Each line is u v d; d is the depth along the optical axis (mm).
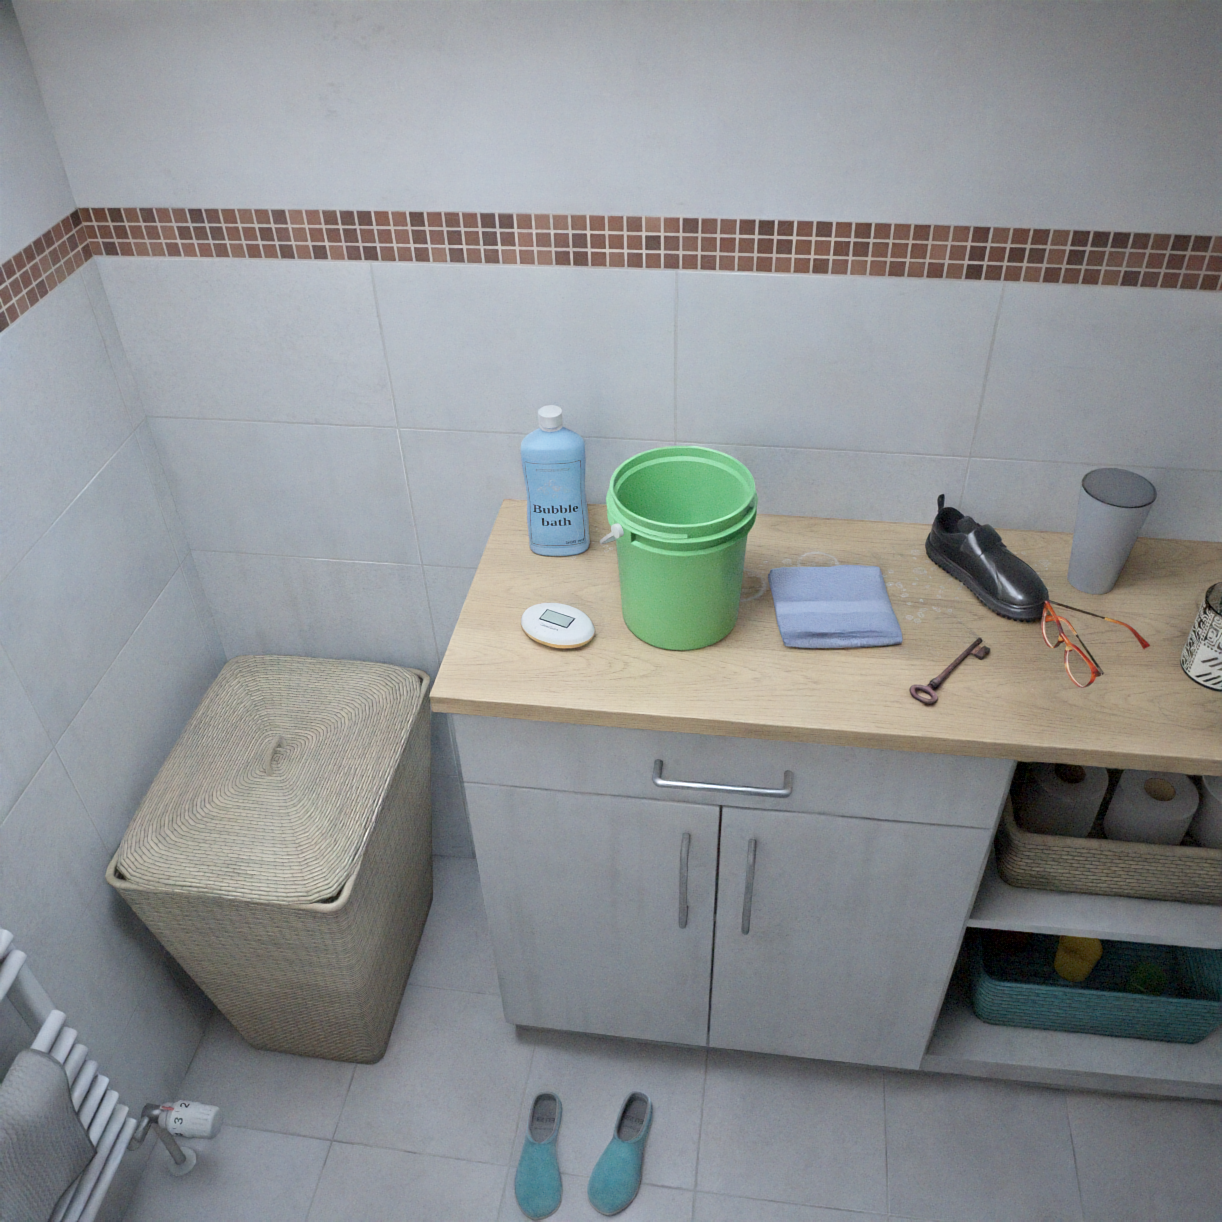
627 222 1368
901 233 1327
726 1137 1811
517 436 1592
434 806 2166
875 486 1559
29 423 1393
